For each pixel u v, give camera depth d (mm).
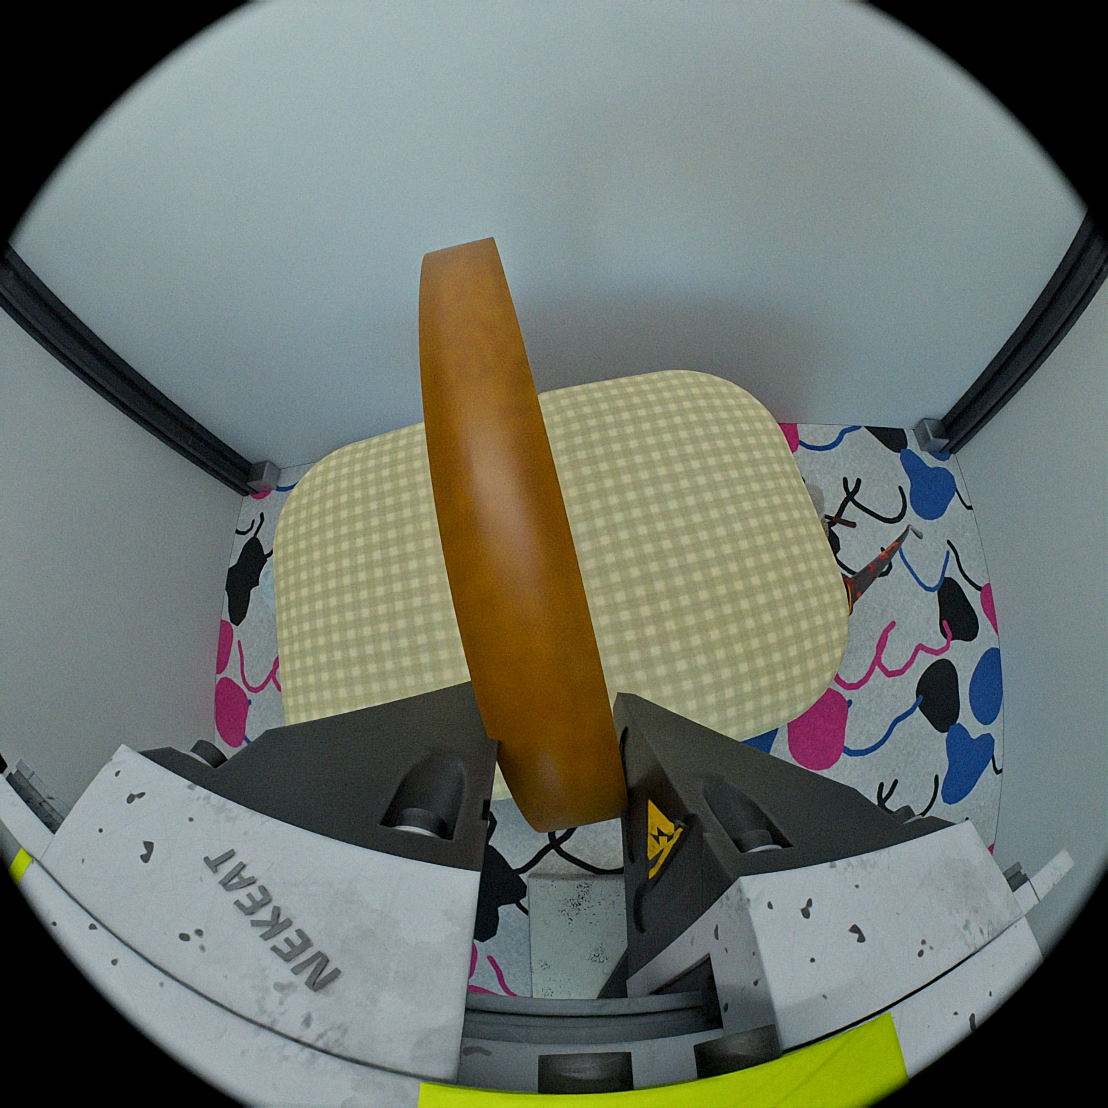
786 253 217
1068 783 154
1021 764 229
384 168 164
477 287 82
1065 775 161
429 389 72
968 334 234
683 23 84
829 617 173
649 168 174
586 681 64
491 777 53
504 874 311
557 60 112
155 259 167
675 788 56
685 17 81
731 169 166
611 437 202
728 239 215
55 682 184
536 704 64
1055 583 218
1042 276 139
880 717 307
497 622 65
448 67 111
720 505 189
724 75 110
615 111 141
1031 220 103
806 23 63
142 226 137
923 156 113
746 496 189
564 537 66
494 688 64
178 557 358
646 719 83
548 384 361
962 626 315
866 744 303
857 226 181
